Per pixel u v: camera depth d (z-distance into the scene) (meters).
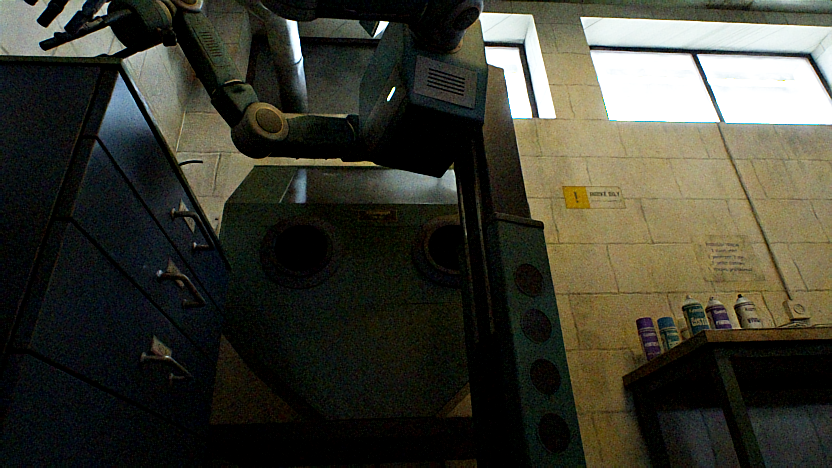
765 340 1.582
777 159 2.769
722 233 2.509
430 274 1.368
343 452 1.388
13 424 0.464
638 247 2.432
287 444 1.203
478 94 1.064
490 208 1.018
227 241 1.377
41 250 0.536
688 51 3.467
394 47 1.072
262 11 2.324
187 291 0.913
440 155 1.146
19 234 0.538
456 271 1.364
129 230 0.692
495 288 0.945
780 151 2.799
